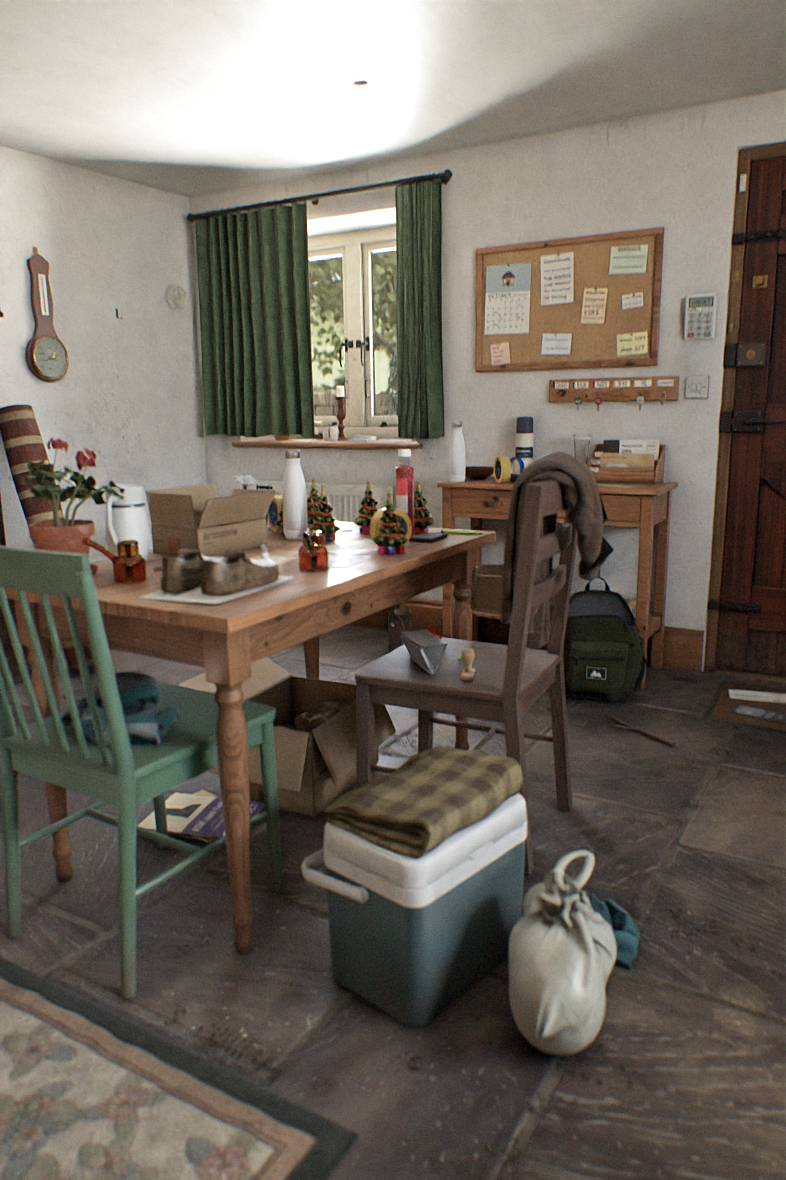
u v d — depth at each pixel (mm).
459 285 3824
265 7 2368
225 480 4747
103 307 4092
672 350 3417
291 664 3791
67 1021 1576
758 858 2128
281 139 3535
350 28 2507
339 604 1947
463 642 2435
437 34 2556
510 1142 1320
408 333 3898
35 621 1899
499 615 3652
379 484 4239
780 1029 1549
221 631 1551
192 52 2660
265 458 4574
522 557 1903
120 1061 1478
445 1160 1289
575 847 2190
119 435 4251
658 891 1992
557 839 2233
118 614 1686
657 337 3418
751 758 2726
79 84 2907
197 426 4716
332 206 4076
